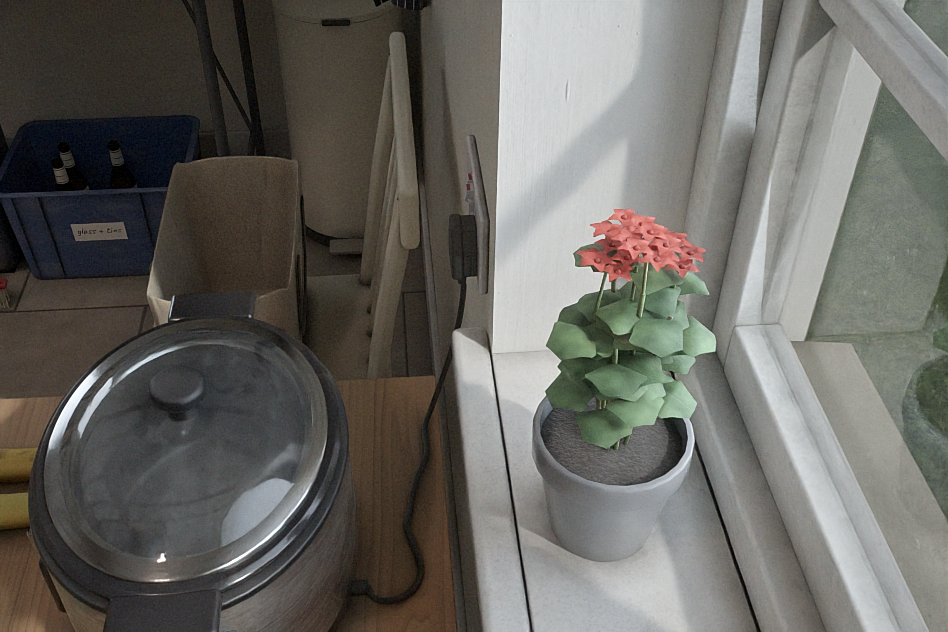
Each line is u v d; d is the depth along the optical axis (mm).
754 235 776
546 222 858
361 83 2297
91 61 2627
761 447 780
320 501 798
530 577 762
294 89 2339
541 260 884
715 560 775
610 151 818
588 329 665
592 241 875
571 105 787
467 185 950
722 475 795
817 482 708
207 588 735
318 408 861
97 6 2535
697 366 871
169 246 1493
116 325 2363
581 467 722
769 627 707
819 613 685
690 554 779
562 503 734
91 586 737
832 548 667
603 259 620
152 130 2574
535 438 727
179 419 814
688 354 644
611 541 747
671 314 649
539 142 806
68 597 761
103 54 2618
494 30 782
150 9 2551
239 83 2703
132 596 728
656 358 669
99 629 761
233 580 741
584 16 740
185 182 1599
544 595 751
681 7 742
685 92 789
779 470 745
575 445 736
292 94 2355
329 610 864
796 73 687
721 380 858
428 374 2247
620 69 771
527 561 773
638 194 848
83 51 2608
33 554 979
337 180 2453
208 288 1694
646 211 860
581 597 750
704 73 779
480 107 934
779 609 692
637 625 733
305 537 782
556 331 661
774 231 773
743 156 777
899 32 579
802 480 710
